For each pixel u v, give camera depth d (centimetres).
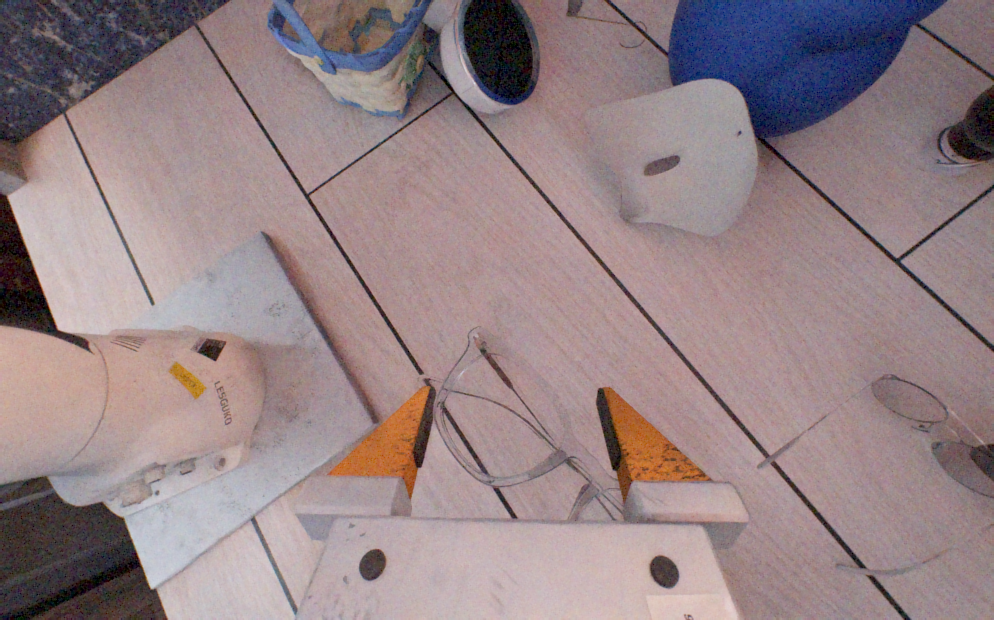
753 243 39.5
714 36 30.8
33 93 51.0
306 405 39.5
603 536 8.8
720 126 34.0
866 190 39.4
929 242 37.6
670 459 11.9
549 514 36.1
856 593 32.2
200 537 37.8
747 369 36.9
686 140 37.0
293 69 51.5
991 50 41.1
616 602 7.7
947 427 31.2
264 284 43.1
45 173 52.4
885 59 29.5
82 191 51.0
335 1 44.1
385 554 8.6
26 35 46.6
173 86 53.3
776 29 28.0
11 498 93.3
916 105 40.7
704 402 36.7
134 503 34.9
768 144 41.6
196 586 38.3
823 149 40.8
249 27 54.1
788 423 35.5
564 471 36.8
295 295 42.4
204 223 47.7
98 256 48.4
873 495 33.6
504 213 43.4
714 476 35.3
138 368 29.5
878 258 37.8
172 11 52.8
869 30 25.9
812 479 34.3
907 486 33.4
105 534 104.6
